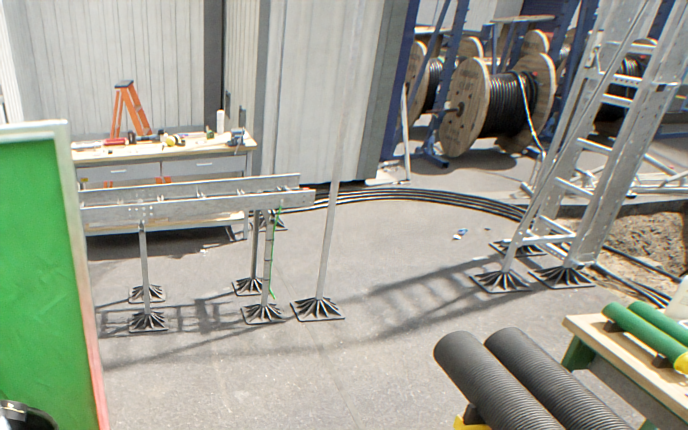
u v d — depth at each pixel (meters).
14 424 1.593
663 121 7.904
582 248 4.236
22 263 1.390
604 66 4.012
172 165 5.069
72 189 1.246
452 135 7.125
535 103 6.623
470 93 6.678
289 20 5.566
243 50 6.620
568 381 2.015
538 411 1.894
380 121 6.126
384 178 6.790
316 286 4.600
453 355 2.277
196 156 5.037
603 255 5.053
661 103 3.640
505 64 8.547
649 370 1.932
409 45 5.684
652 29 6.896
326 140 6.243
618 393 2.153
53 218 1.321
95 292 4.814
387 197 6.152
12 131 1.169
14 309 1.465
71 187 1.244
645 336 1.993
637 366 1.955
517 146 6.996
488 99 6.406
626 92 6.837
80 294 1.408
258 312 4.200
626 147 3.791
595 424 1.846
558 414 1.969
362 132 6.223
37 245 1.363
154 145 5.204
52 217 1.320
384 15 5.531
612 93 6.922
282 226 5.678
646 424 2.558
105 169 5.082
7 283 1.418
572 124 4.254
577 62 7.069
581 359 2.296
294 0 5.465
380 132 6.196
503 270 4.321
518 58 8.246
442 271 4.653
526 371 2.143
